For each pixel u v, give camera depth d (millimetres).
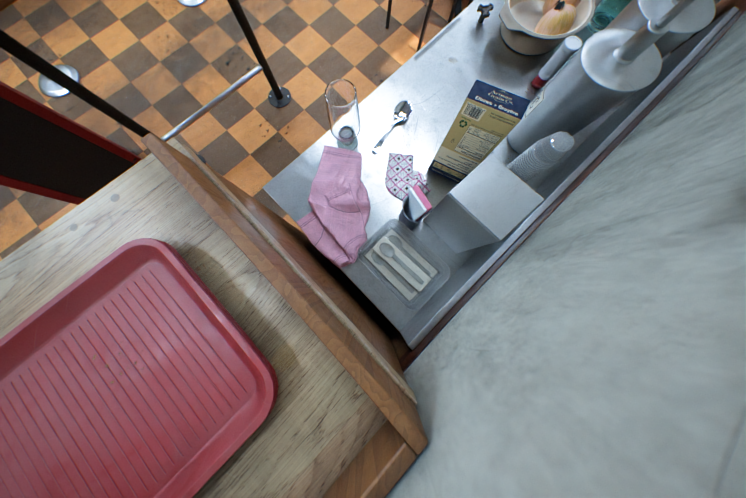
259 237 273
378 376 224
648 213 222
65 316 258
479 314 307
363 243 509
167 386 248
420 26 1746
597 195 325
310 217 524
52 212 1483
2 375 252
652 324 144
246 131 1590
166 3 1798
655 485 97
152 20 1768
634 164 318
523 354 198
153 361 253
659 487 96
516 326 233
